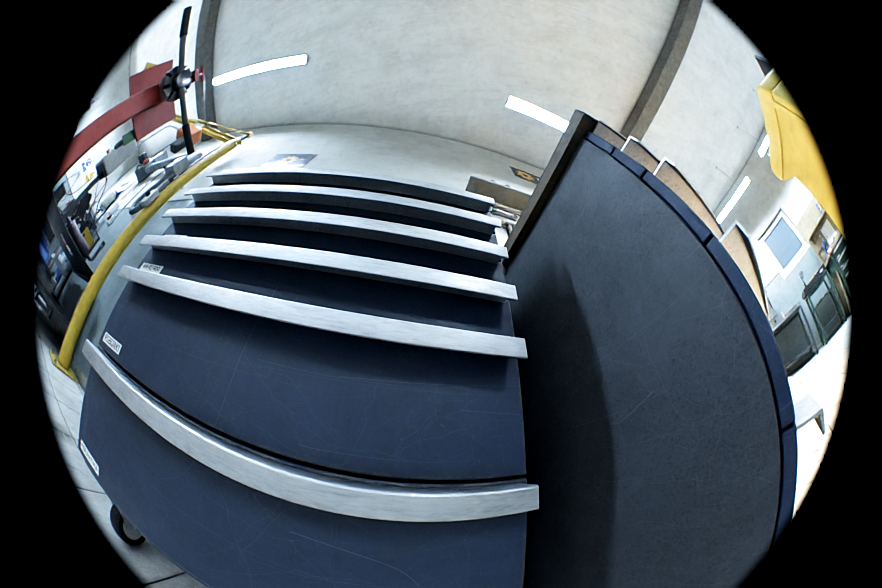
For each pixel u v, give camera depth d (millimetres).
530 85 1708
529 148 2374
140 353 122
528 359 465
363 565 109
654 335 195
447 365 242
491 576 118
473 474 182
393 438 187
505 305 310
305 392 188
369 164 1515
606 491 188
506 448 203
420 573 114
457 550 134
